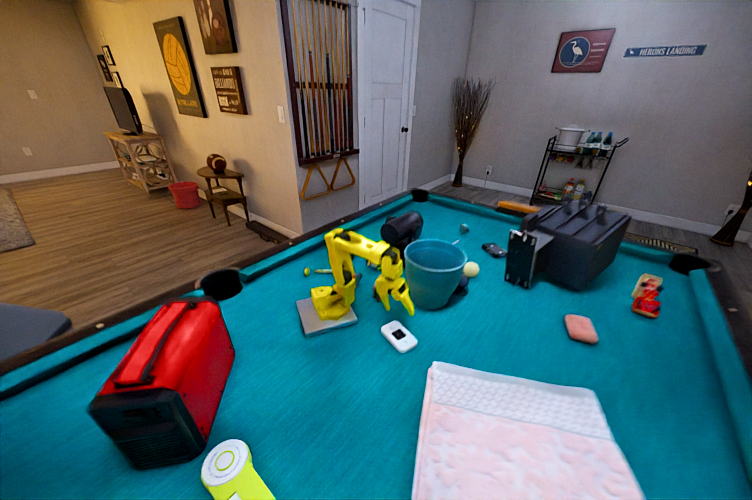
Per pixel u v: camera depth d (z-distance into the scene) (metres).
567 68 3.335
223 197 2.921
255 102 2.319
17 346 0.799
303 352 0.716
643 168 3.276
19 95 3.954
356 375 0.663
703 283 0.953
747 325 0.783
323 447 0.529
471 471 0.466
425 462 0.475
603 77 3.194
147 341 0.481
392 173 3.453
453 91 3.944
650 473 0.505
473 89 3.959
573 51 3.248
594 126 3.400
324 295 0.780
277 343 0.739
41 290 2.051
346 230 1.270
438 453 0.487
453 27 3.440
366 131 2.845
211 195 2.965
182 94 2.969
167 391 0.436
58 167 4.454
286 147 2.293
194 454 0.503
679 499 0.473
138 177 3.957
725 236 2.914
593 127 3.409
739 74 2.635
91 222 3.051
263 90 2.200
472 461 0.478
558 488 0.446
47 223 3.004
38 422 0.555
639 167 3.294
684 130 2.973
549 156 3.542
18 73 3.889
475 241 1.266
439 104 3.765
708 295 0.896
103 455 0.509
